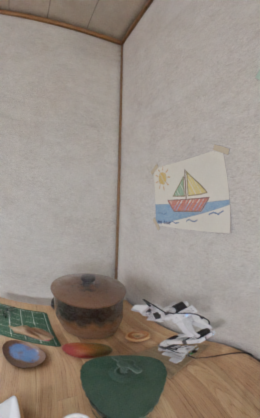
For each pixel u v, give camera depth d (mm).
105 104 1045
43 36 1037
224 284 229
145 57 899
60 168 801
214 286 250
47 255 607
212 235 338
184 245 406
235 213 305
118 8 1029
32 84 893
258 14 312
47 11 1029
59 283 360
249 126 331
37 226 649
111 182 882
